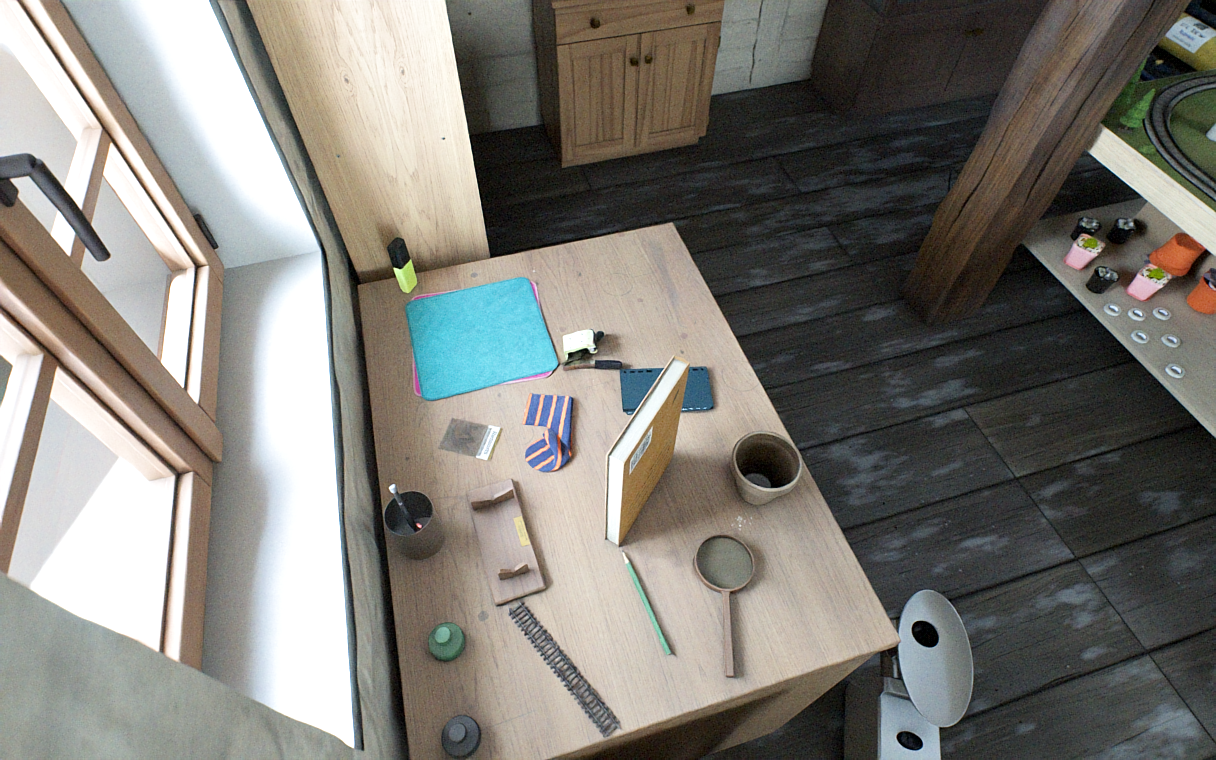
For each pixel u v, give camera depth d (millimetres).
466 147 1318
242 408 1070
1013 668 1776
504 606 1031
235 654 845
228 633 861
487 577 1048
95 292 742
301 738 603
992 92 3440
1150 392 2316
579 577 1058
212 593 892
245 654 845
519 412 1246
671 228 1553
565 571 1064
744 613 1024
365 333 1361
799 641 999
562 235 2797
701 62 2806
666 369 957
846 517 2035
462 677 969
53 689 321
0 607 300
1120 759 1650
